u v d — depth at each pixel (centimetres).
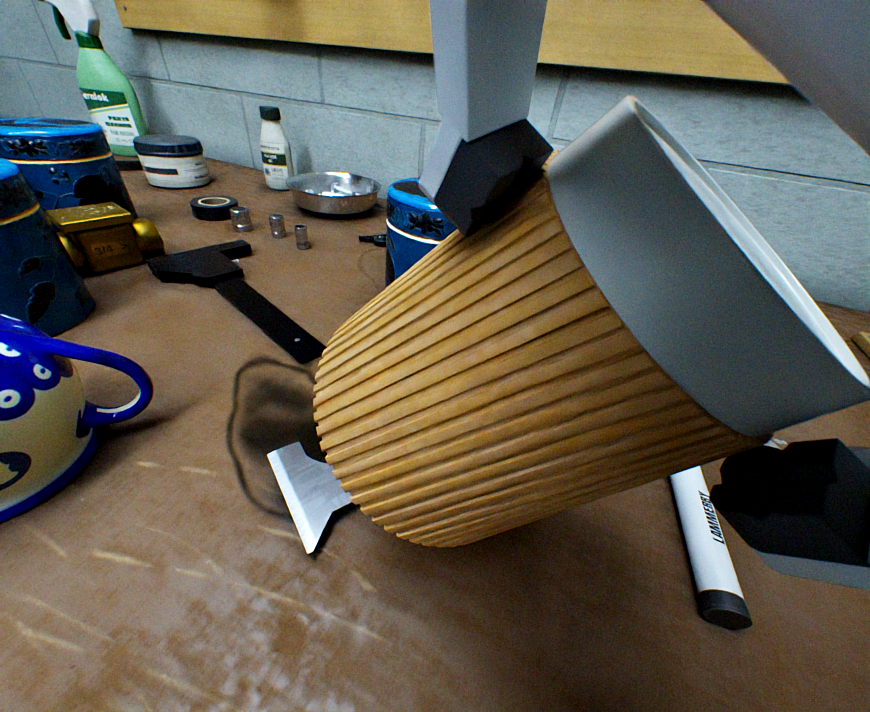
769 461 6.7
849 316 43.7
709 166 44.8
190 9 62.3
